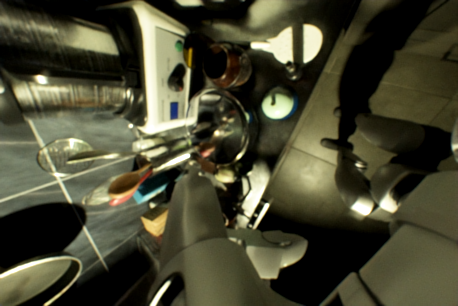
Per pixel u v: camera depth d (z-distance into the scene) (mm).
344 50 804
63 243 530
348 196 465
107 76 199
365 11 443
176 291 72
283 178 1281
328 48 237
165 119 357
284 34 261
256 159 389
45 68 156
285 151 1133
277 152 349
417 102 711
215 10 299
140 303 880
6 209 363
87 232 597
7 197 356
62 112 235
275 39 271
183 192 106
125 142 572
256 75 318
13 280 384
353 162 647
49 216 456
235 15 301
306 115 1022
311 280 1466
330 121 953
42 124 358
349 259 1173
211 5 280
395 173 322
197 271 56
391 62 718
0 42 149
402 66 701
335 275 1292
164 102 335
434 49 528
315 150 1062
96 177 534
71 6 313
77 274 494
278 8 256
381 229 978
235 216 393
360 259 1122
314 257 1359
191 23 366
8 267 344
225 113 302
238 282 52
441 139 295
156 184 615
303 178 1180
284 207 1371
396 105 758
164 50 283
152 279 966
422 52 579
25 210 398
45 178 408
